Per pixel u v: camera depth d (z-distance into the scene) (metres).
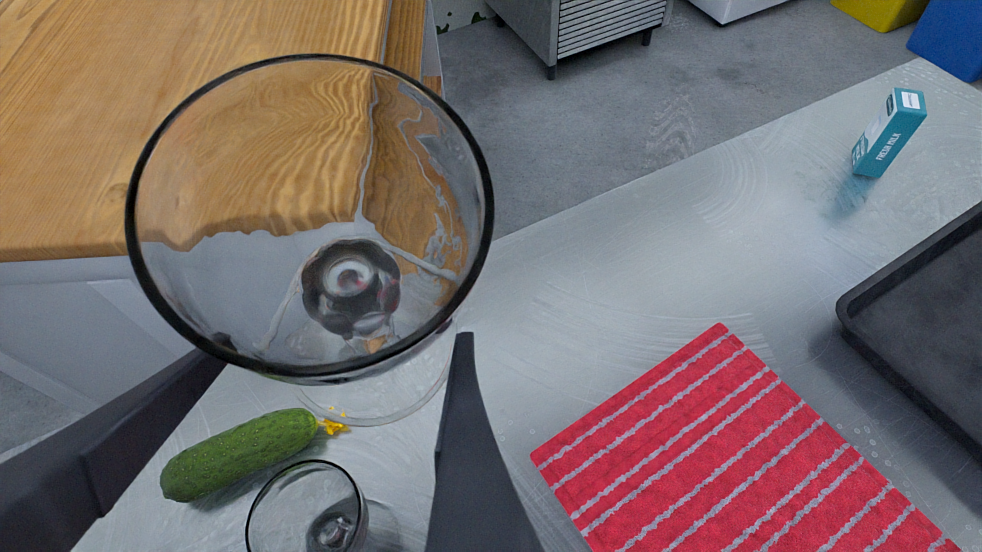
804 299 0.609
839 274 0.627
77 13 0.836
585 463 0.511
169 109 0.689
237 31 0.789
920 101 0.637
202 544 0.487
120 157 0.640
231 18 0.810
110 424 0.103
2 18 0.836
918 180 0.706
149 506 0.508
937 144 0.742
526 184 1.824
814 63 2.144
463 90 2.131
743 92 2.058
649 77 2.133
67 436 0.099
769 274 0.630
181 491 0.478
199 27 0.799
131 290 0.661
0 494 0.083
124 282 0.647
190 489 0.480
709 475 0.500
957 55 2.020
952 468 0.500
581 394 0.555
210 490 0.489
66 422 1.398
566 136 1.954
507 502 0.081
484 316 0.613
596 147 1.914
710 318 0.600
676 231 0.673
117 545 0.489
